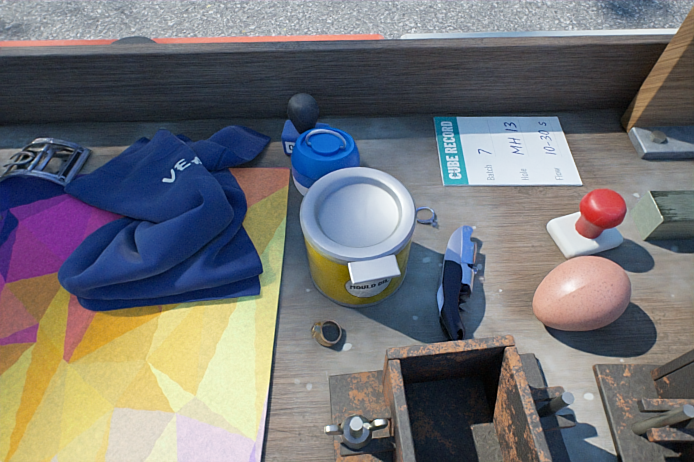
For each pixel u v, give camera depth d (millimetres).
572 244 414
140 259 378
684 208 414
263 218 442
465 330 369
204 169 426
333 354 370
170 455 324
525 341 378
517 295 402
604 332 383
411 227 339
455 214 452
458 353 296
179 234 375
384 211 356
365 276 318
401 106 521
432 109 527
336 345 375
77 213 444
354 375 353
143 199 426
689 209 413
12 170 452
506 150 498
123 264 364
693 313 394
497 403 321
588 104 532
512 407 293
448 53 465
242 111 516
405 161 491
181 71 468
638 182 477
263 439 334
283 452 329
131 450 326
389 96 508
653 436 296
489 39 466
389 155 496
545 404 342
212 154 458
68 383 352
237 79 480
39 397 346
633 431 331
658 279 412
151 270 369
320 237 333
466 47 461
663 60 455
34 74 463
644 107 486
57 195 456
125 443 328
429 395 345
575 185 473
